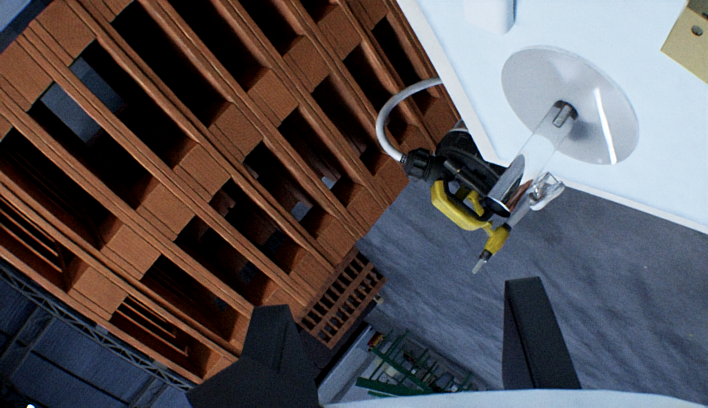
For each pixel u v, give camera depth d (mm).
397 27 1615
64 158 1094
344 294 7864
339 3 1438
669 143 368
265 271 1563
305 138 1819
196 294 1809
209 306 1773
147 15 1201
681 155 367
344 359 21878
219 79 1293
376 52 1572
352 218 1719
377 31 1718
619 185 465
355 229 1751
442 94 1813
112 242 1236
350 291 7922
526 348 51
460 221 1398
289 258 1674
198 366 1565
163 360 1411
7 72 946
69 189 1646
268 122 1419
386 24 1643
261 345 55
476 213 1371
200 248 1986
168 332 1723
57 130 1320
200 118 1394
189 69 1484
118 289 1272
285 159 1496
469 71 490
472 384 12900
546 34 374
